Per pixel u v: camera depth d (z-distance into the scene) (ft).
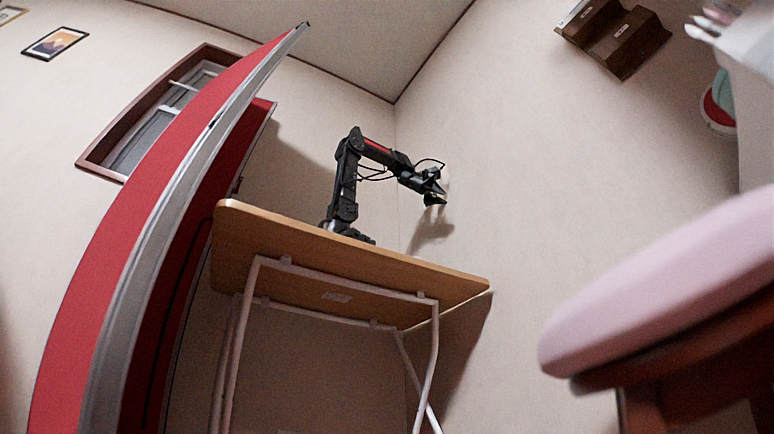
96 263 1.262
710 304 0.333
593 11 1.930
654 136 1.518
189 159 1.371
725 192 1.025
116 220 1.529
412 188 3.369
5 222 1.228
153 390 1.516
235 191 2.893
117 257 1.083
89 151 2.163
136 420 1.309
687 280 0.365
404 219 4.453
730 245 0.314
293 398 2.367
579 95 2.206
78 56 2.445
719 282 0.315
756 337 0.321
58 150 1.907
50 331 1.189
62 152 1.940
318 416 2.387
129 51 3.144
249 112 3.703
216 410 1.328
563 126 2.308
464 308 2.744
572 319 0.597
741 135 0.613
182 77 3.950
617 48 1.677
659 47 1.502
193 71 4.171
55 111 1.987
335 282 2.083
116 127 2.572
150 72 3.248
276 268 1.893
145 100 3.060
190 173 1.296
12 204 1.334
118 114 2.594
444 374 2.639
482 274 2.691
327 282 2.257
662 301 0.396
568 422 1.457
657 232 1.392
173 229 1.121
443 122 4.348
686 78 1.300
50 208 1.667
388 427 2.675
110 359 0.679
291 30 3.066
